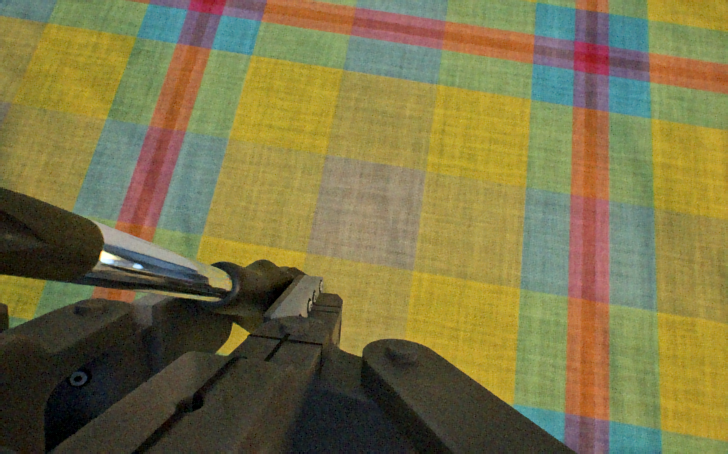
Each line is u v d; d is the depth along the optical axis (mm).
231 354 51
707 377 166
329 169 186
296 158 187
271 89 196
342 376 57
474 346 167
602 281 175
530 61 204
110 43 201
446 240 179
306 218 180
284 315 70
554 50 206
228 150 188
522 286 174
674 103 200
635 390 164
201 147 188
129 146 187
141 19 205
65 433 60
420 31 207
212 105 193
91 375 60
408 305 171
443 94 198
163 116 191
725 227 183
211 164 185
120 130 189
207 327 93
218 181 183
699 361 167
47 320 58
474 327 169
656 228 182
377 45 204
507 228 181
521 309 171
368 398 52
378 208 182
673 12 214
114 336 61
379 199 183
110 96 193
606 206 184
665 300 174
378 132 192
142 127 190
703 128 196
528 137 193
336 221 180
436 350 166
